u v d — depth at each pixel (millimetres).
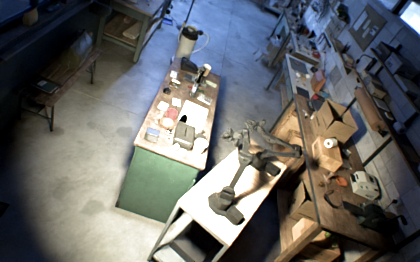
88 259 2556
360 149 3806
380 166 3373
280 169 2916
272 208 3807
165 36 6102
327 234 3183
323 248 3128
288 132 4464
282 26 8360
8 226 2502
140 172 2666
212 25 7529
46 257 2446
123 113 4009
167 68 5250
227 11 8781
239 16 8876
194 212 2177
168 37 6122
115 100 4133
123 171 3341
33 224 2588
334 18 6031
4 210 2577
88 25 4331
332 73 5276
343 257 3393
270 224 3606
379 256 2887
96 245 2663
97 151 3400
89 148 3388
